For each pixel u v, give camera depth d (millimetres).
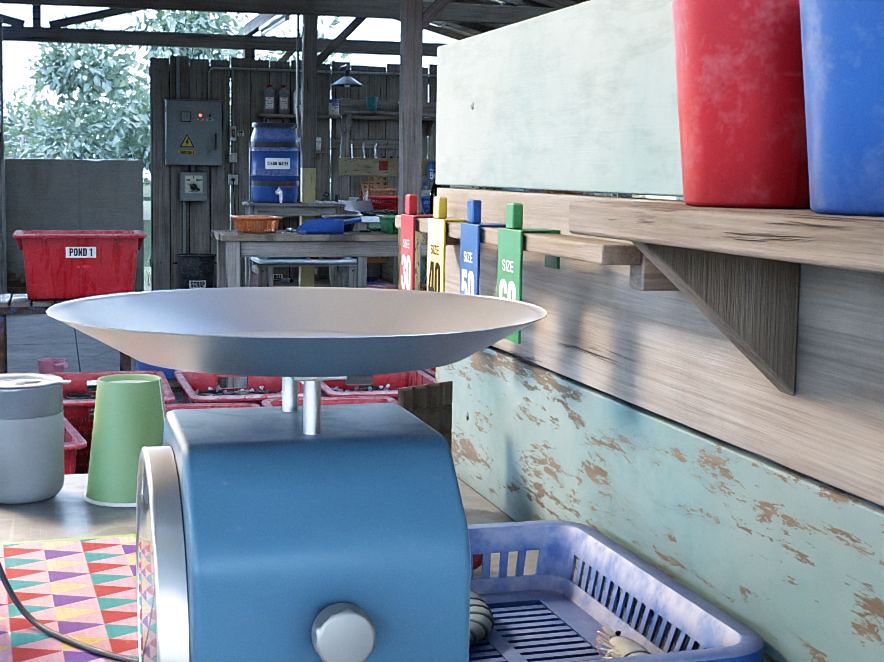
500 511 1288
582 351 1086
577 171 1090
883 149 541
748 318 759
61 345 8754
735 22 639
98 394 1294
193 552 563
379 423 653
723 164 655
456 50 1410
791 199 654
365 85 11976
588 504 1079
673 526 930
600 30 1039
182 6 8787
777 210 624
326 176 11972
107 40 11390
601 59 1038
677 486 923
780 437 790
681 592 879
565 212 1117
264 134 8742
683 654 764
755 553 820
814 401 753
